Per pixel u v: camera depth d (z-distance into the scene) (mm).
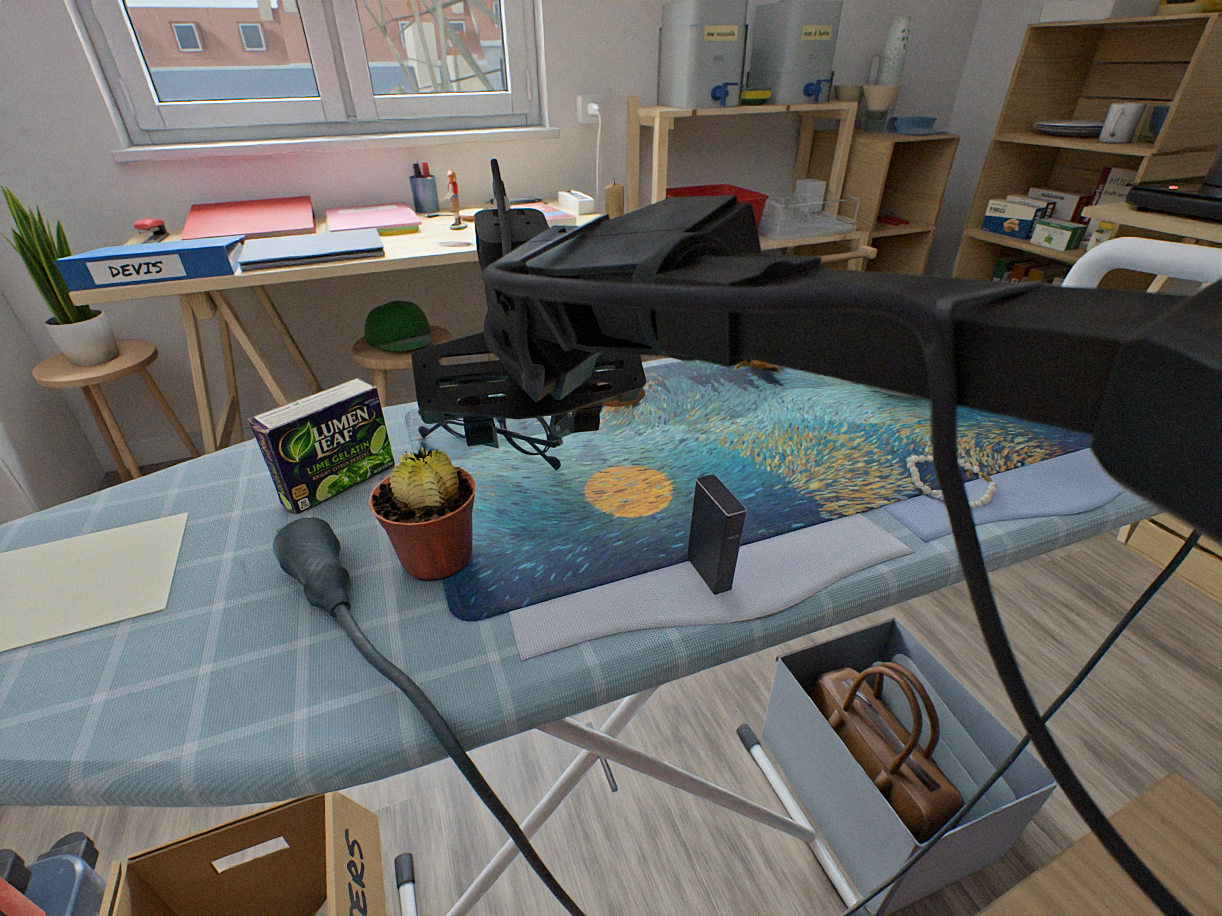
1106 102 1953
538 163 2031
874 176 2075
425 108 1890
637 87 2016
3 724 307
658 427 543
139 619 365
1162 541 1569
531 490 466
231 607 372
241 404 2097
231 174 1754
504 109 1968
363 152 1840
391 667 312
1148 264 586
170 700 317
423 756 304
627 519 434
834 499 450
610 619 358
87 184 1654
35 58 1497
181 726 305
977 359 134
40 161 1597
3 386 1611
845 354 160
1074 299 139
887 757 955
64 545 422
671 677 346
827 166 2266
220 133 1763
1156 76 1822
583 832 1065
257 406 2119
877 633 1151
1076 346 119
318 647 345
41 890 780
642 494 459
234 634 354
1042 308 135
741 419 553
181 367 1970
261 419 421
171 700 317
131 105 1643
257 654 341
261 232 1596
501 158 1983
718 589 370
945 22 2277
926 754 947
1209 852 370
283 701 316
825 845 1041
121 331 1860
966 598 1509
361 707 312
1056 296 142
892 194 2363
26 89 1519
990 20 2271
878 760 960
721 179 2287
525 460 501
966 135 2453
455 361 2290
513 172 2018
